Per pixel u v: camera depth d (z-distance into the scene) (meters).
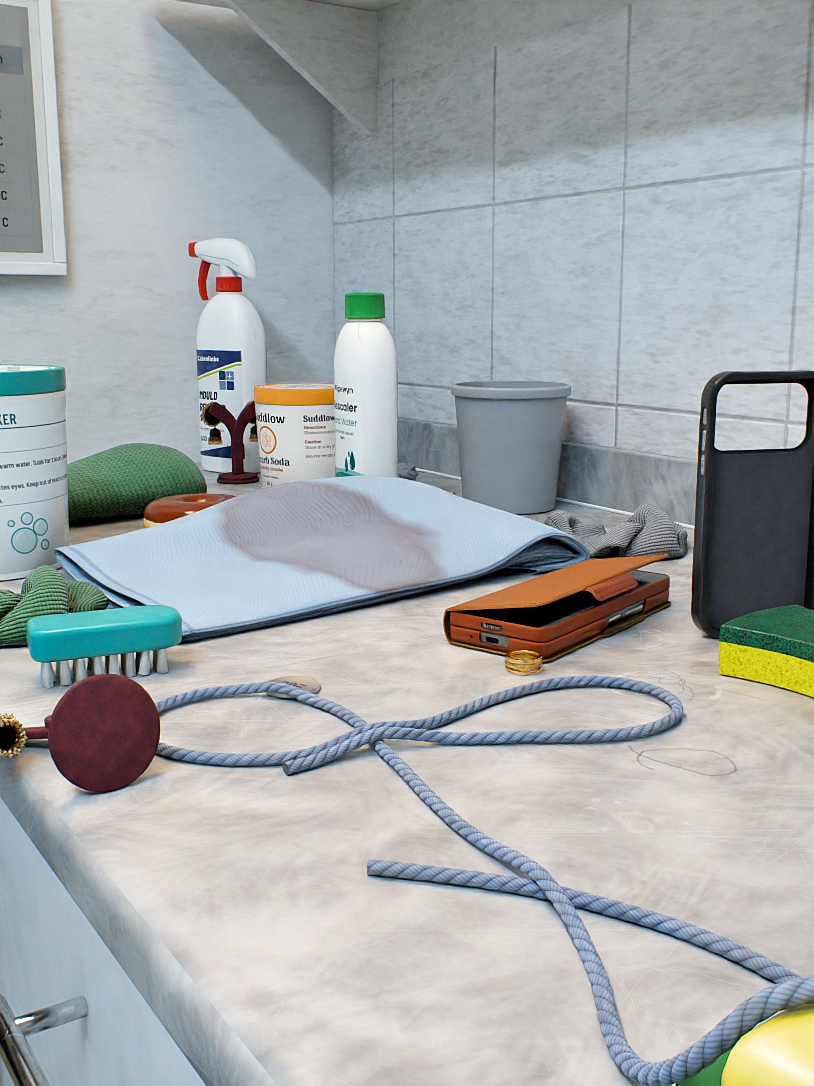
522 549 0.821
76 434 1.368
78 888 0.428
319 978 0.336
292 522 0.866
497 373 1.247
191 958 0.349
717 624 0.686
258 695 0.581
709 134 0.966
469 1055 0.301
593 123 1.080
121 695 0.471
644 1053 0.302
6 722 0.485
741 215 0.947
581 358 1.131
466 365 1.293
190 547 0.820
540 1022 0.315
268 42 1.313
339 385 1.037
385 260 1.411
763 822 0.437
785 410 0.932
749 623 0.608
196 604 0.712
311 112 1.465
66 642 0.587
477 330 1.269
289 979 0.335
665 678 0.606
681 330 1.017
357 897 0.382
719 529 0.674
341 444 1.046
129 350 1.386
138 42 1.331
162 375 1.414
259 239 1.455
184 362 1.427
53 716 0.453
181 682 0.601
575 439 1.152
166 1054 0.435
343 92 1.362
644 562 0.726
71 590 0.729
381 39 1.369
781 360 0.930
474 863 0.405
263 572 0.768
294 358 1.510
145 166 1.360
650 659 0.638
